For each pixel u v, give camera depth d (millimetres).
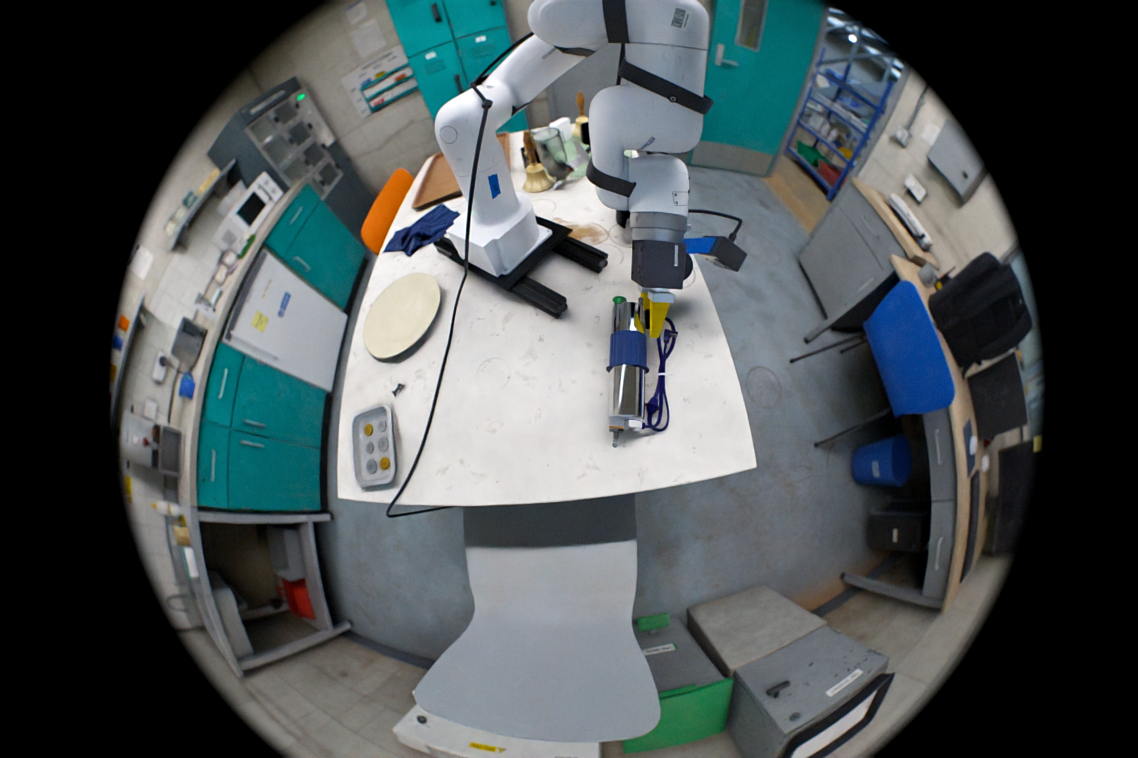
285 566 762
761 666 388
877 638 303
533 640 452
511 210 364
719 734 306
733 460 353
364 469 382
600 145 214
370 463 383
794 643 413
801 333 1178
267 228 596
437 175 640
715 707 346
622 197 278
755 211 1474
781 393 1098
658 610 880
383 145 1253
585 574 576
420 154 1477
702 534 962
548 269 469
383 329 461
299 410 958
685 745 304
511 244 390
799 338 1171
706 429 370
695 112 157
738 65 684
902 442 703
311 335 1074
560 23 81
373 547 1012
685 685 421
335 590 927
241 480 525
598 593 556
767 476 1000
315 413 1074
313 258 1002
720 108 1085
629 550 583
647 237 298
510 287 420
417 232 504
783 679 297
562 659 392
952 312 272
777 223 1436
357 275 1490
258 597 533
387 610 908
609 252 472
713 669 455
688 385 390
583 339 423
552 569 586
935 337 318
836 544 846
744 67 683
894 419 936
